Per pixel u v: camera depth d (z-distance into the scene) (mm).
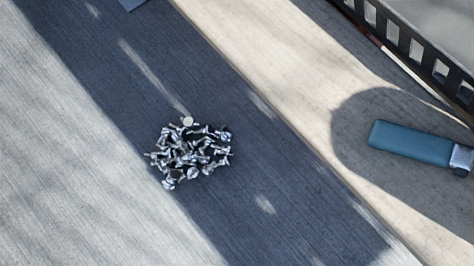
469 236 349
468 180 364
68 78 914
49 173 849
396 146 362
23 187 841
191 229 810
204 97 894
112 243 804
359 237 800
